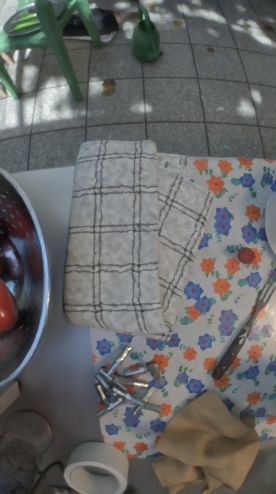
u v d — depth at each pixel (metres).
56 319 0.341
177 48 1.148
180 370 0.337
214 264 0.342
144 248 0.309
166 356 0.338
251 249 0.343
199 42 1.150
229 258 0.343
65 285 0.313
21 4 0.708
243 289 0.341
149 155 0.319
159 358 0.338
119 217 0.312
